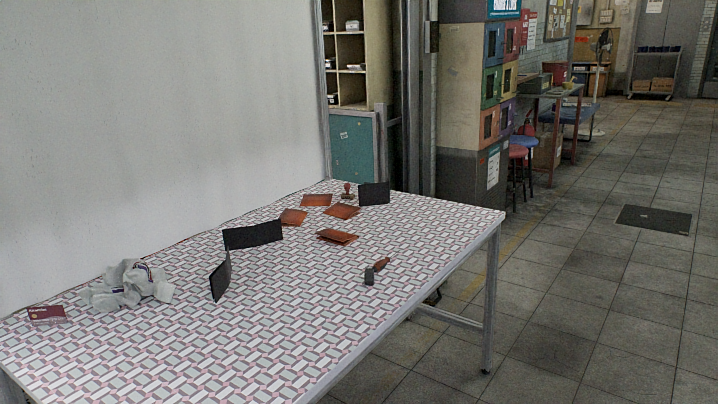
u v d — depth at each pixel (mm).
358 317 1140
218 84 1606
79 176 1299
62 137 1245
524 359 2020
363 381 1941
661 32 7568
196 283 1329
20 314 1221
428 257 1410
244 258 1459
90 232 1350
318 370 972
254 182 1820
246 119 1735
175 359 1025
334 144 2912
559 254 2882
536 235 3144
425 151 2921
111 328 1144
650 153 4794
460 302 2446
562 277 2631
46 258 1269
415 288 1251
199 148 1587
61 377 988
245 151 1761
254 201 1839
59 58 1212
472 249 1548
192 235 1638
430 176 3037
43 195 1237
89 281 1476
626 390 1829
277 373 969
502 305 2404
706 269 2640
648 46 7727
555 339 2134
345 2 2692
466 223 1629
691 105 7009
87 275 1363
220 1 1562
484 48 2650
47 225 1258
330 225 1667
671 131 5601
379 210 1778
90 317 1193
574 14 5432
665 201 3591
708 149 4832
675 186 3881
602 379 1890
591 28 8073
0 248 1185
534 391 1847
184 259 1472
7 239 1191
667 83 7381
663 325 2193
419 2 2608
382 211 1767
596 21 7997
